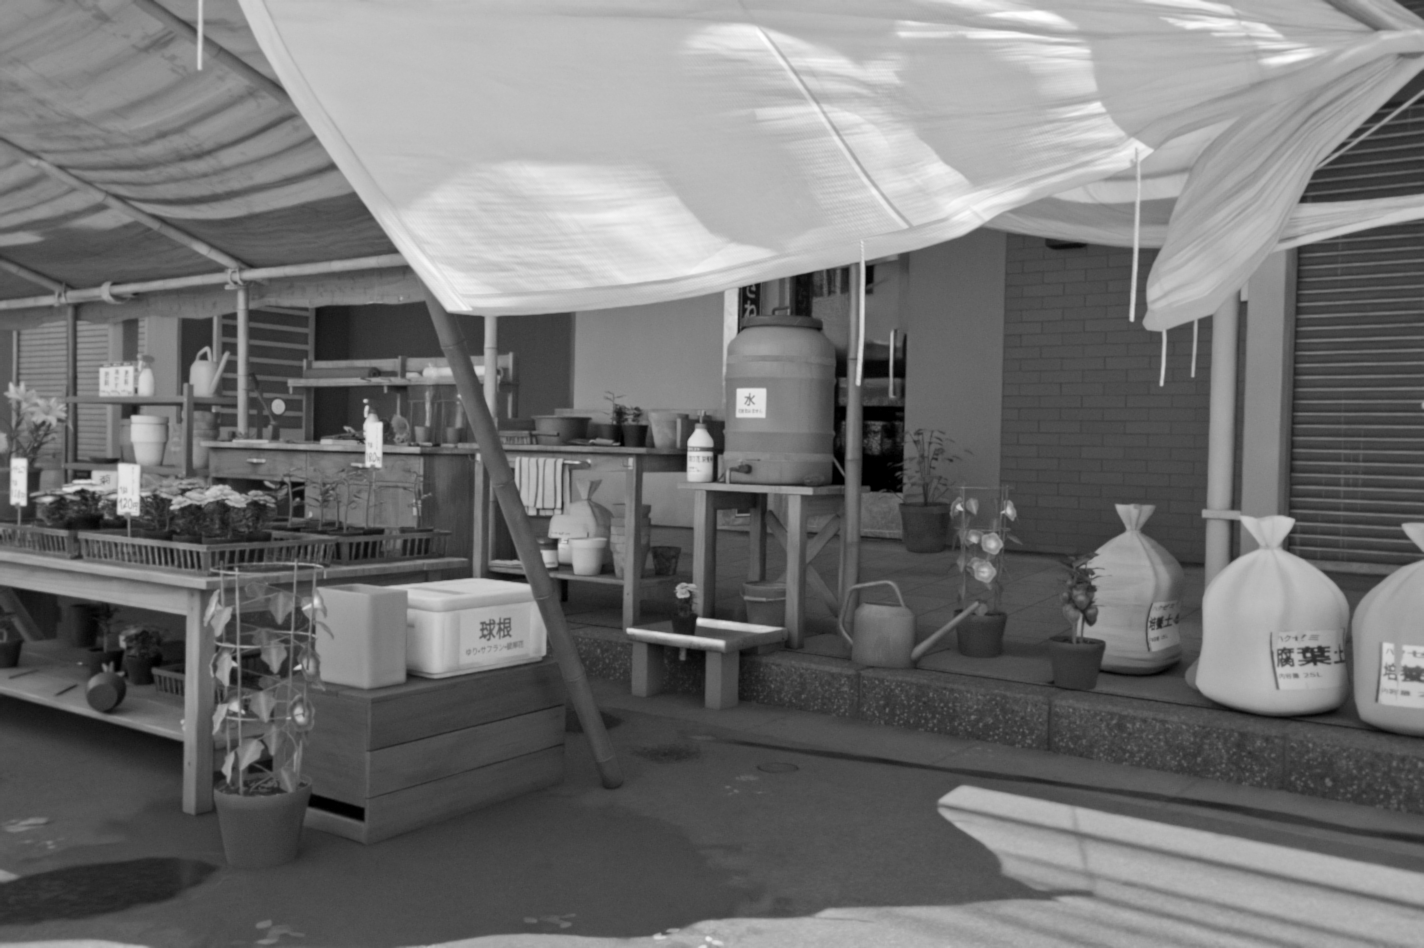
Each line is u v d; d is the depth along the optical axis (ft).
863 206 6.503
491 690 9.166
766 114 6.461
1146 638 12.393
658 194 6.485
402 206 6.342
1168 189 9.672
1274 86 6.962
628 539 14.599
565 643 9.194
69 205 18.695
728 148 6.486
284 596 7.683
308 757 8.588
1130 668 12.400
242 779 7.711
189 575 8.838
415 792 8.580
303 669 7.795
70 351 23.601
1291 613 10.564
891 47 6.633
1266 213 7.908
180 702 10.266
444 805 8.810
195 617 8.800
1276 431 11.771
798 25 6.557
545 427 16.446
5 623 11.637
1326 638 10.728
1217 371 12.124
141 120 14.817
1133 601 12.380
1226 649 10.780
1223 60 6.920
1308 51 7.014
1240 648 10.671
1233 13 6.911
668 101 6.476
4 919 6.890
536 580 8.969
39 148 16.969
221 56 13.291
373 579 10.072
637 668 13.344
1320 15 7.064
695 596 14.462
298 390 20.605
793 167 6.487
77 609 12.752
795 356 13.941
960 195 6.679
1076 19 6.785
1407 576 10.161
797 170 6.489
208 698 8.869
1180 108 6.992
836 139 6.494
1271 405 11.796
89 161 16.769
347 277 19.148
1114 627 12.468
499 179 6.366
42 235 20.190
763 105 6.459
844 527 13.798
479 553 16.030
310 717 7.919
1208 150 8.734
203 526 10.113
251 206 16.942
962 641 13.495
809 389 14.022
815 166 6.491
